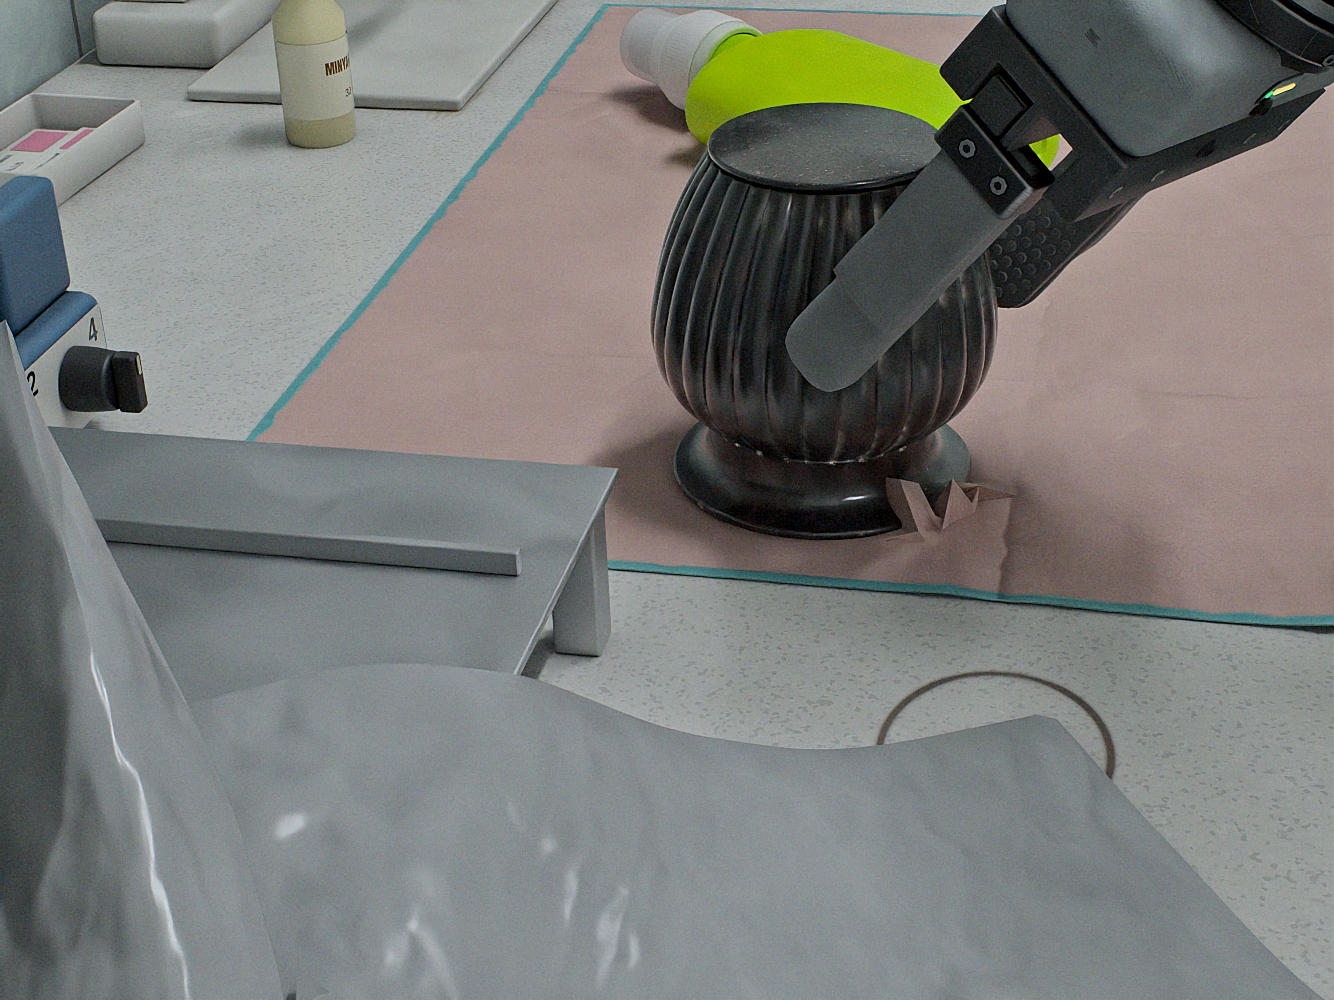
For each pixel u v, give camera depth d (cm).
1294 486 59.8
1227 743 50.0
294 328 71.8
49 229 62.7
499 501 51.8
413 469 53.3
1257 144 55.0
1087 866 45.8
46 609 31.7
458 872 39.5
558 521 50.8
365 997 36.5
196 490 52.8
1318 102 86.0
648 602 56.2
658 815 43.6
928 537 58.1
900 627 54.7
